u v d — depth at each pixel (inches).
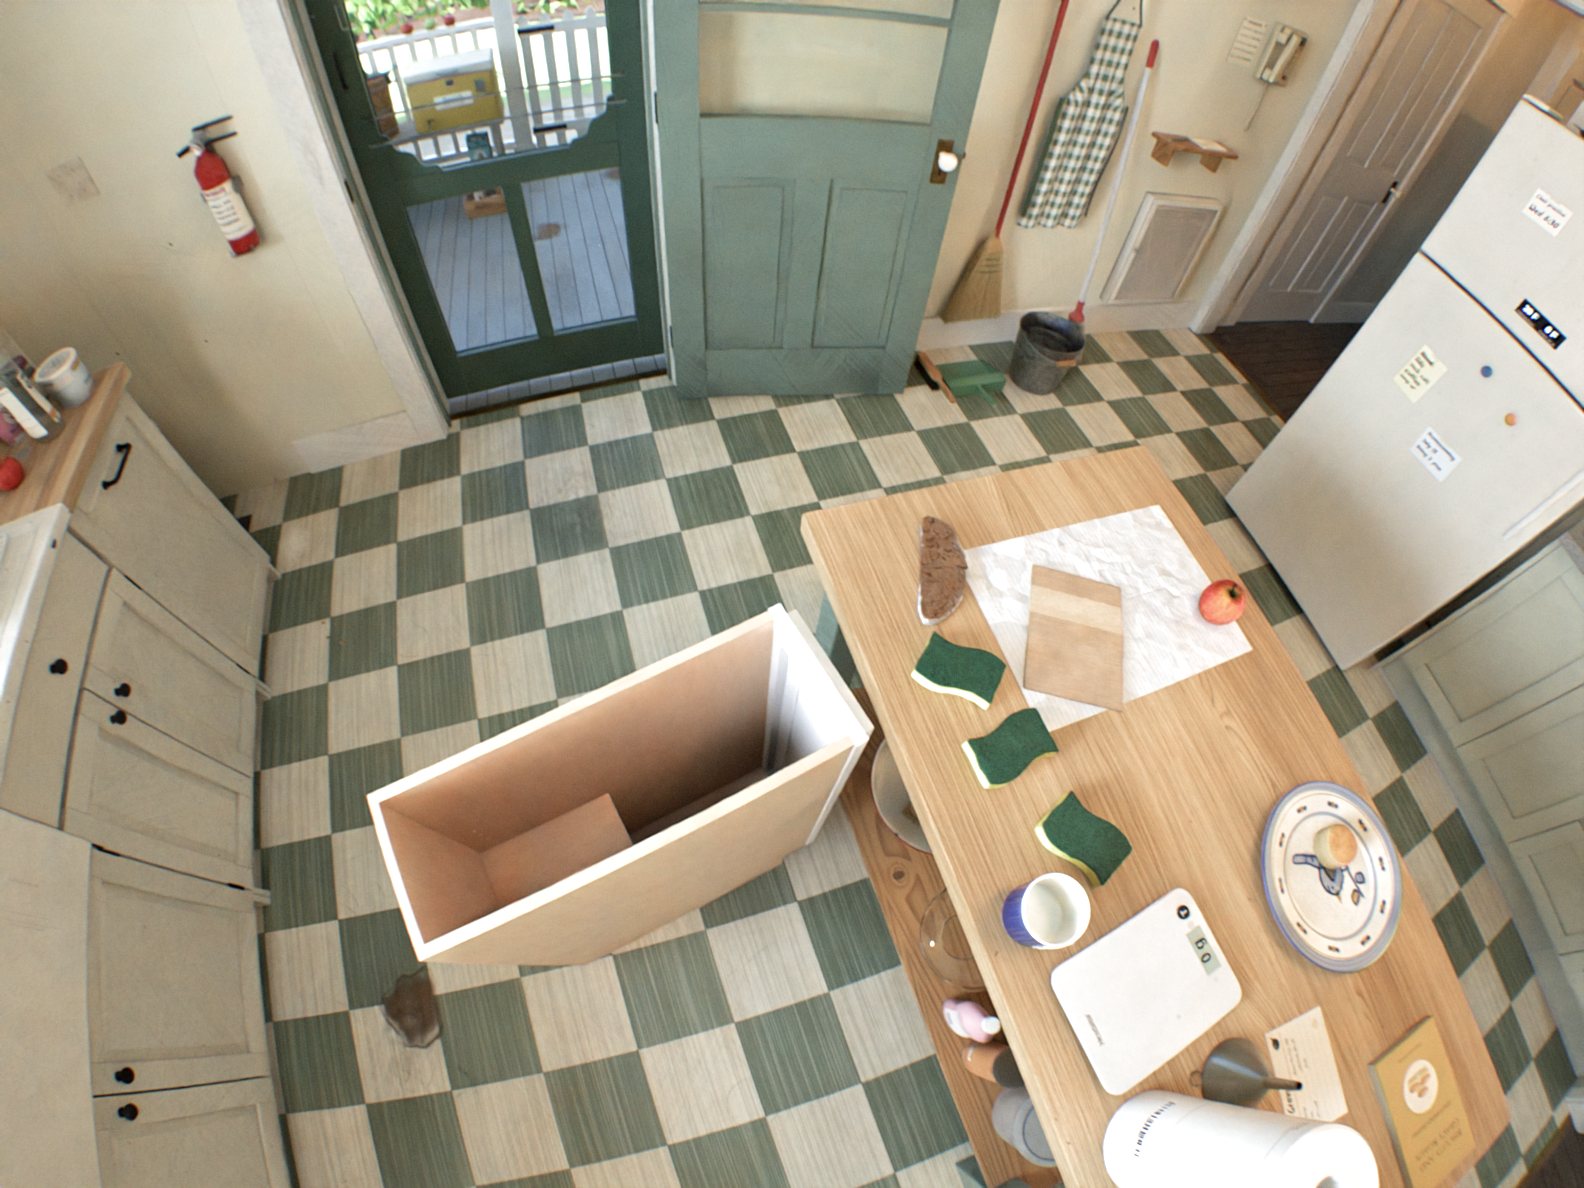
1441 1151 19.64
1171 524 40.67
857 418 93.50
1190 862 28.93
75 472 36.21
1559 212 35.85
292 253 56.90
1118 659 34.66
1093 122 71.93
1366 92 74.66
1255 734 32.90
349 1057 46.36
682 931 56.70
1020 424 96.05
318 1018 47.69
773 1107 48.87
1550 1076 46.05
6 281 41.31
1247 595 38.12
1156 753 32.01
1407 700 73.73
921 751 31.36
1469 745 62.93
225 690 54.69
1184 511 41.45
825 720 38.89
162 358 58.31
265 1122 37.72
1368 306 129.56
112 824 34.73
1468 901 59.63
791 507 83.82
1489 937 56.88
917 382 99.00
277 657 66.66
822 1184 45.37
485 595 73.65
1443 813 66.23
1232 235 99.24
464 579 74.54
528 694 67.77
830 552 37.17
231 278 55.59
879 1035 52.85
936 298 95.54
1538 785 53.78
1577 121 41.78
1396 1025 24.02
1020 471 41.84
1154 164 82.56
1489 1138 19.97
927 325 99.12
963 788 30.50
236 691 56.74
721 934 56.87
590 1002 52.40
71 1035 23.44
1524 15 61.32
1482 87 75.63
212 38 36.51
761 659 39.22
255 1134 36.05
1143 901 27.86
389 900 54.79
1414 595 62.74
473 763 30.51
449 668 68.41
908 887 52.38
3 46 26.25
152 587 45.96
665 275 78.29
